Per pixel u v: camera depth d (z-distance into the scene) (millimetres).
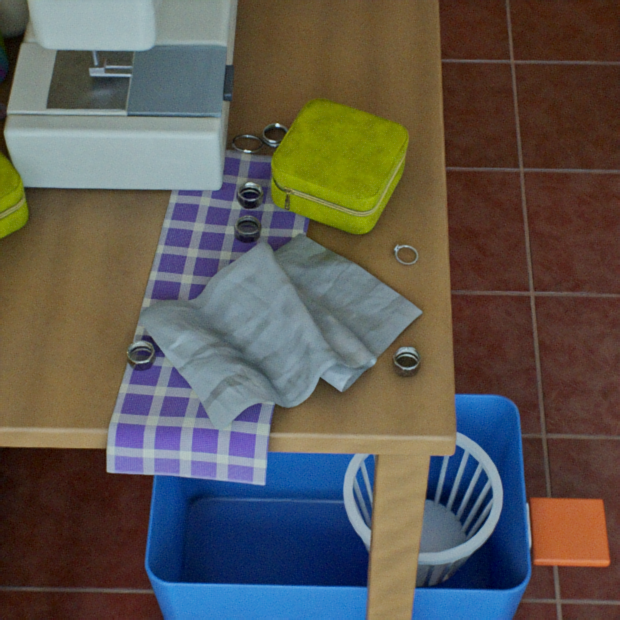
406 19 1497
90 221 1333
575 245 2305
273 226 1326
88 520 2009
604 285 2256
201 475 1212
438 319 1263
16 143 1308
